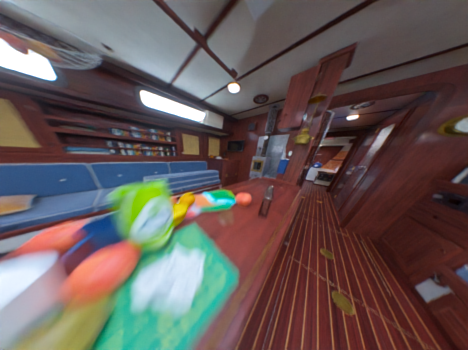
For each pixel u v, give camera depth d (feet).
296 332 1.491
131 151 4.295
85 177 3.220
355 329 1.551
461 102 2.112
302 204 5.697
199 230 1.020
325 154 13.751
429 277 1.822
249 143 5.842
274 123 4.335
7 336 0.344
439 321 1.582
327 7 1.385
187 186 4.480
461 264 1.674
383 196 3.066
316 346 1.389
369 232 3.436
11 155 2.423
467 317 1.394
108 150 4.016
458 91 2.108
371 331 1.541
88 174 3.243
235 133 6.369
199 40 1.772
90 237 0.661
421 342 1.474
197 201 1.506
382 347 1.413
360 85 2.748
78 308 0.395
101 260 0.547
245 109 4.618
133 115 3.750
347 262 2.575
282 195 2.129
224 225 1.126
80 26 1.789
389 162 2.840
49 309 0.429
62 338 0.329
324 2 1.343
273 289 1.959
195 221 1.161
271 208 1.562
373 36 1.670
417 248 2.230
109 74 2.784
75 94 2.506
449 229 1.897
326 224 4.051
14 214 2.093
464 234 1.716
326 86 2.137
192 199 1.440
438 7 1.324
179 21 1.522
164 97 3.711
